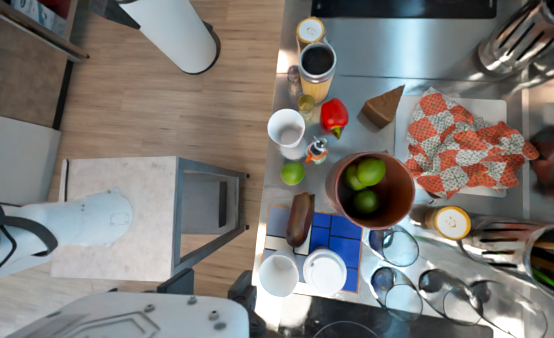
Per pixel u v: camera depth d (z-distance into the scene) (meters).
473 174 0.529
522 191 0.539
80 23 1.844
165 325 0.090
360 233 0.571
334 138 0.611
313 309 0.562
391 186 0.555
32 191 1.543
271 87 1.567
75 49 1.679
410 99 0.595
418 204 0.565
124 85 1.720
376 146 0.594
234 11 1.676
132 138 1.657
